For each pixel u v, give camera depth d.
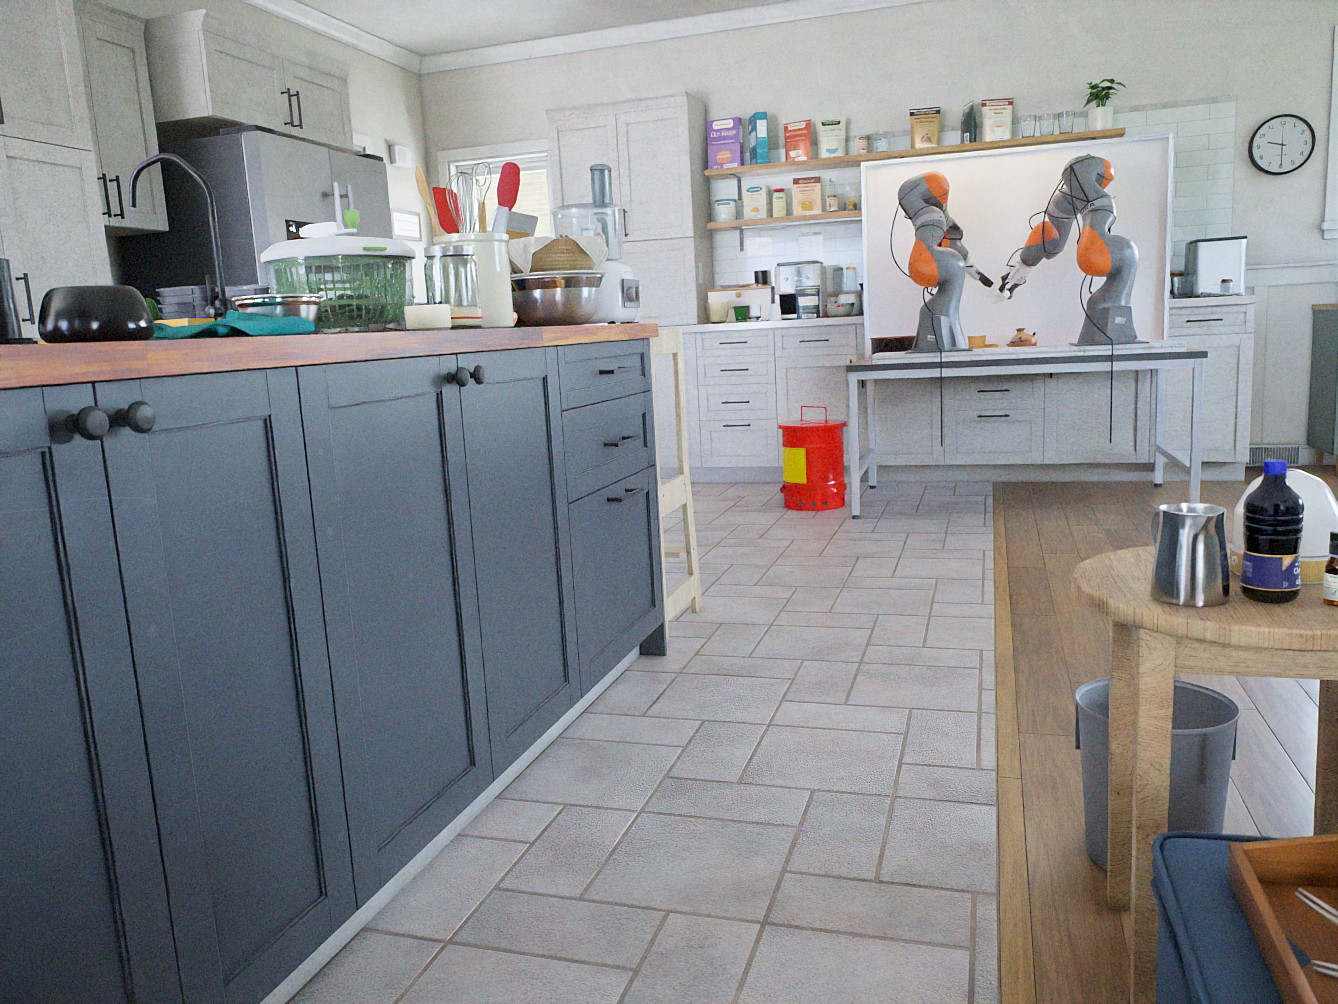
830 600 3.315
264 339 1.241
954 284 4.403
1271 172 5.238
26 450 0.961
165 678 1.118
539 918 1.596
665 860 1.749
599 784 2.057
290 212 4.180
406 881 1.716
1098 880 1.618
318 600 1.373
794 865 1.711
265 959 1.272
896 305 5.269
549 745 2.270
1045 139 5.342
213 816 1.198
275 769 1.302
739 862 1.730
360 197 4.644
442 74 6.532
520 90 6.396
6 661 0.946
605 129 5.877
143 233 4.162
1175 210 5.425
